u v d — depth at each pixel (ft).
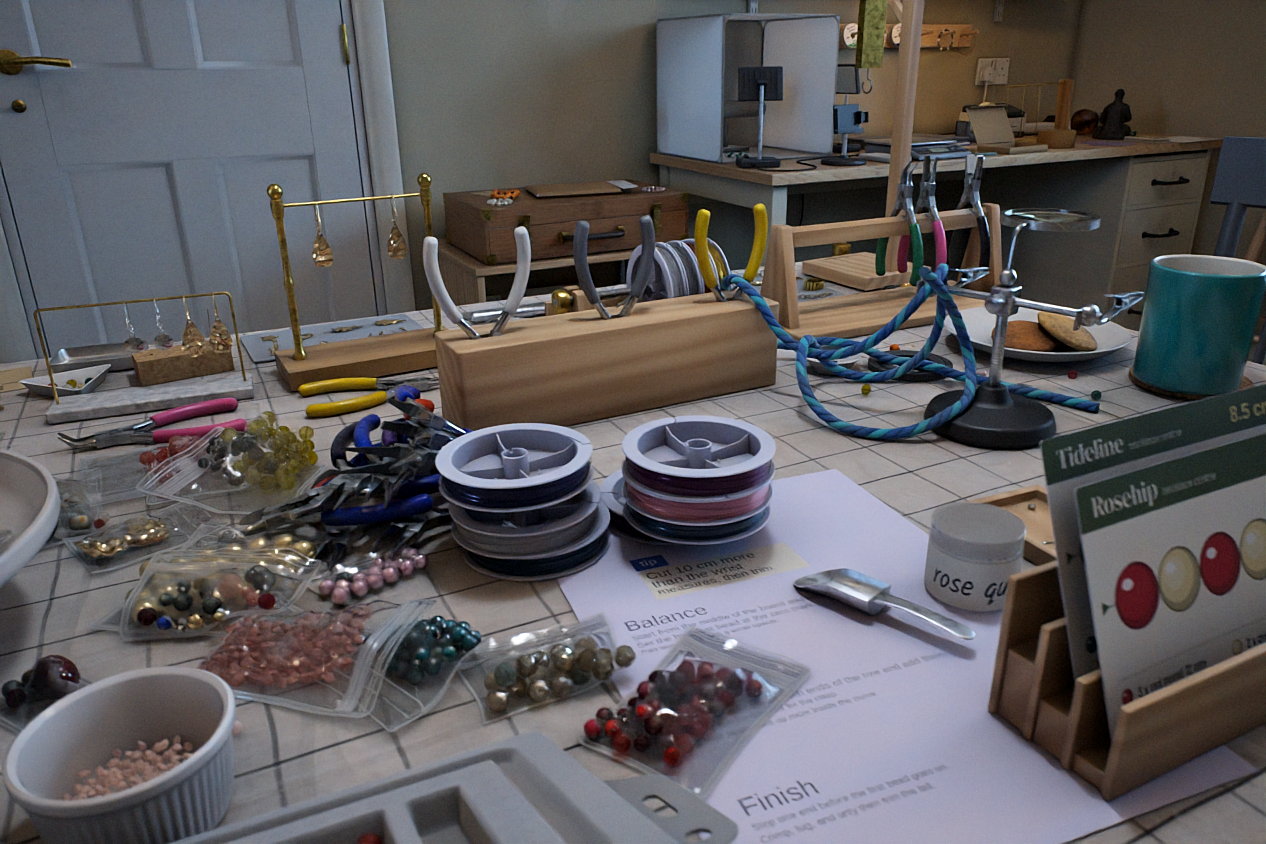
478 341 2.138
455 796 1.001
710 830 0.876
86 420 2.338
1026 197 10.138
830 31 8.021
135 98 6.868
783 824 1.072
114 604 1.536
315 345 2.722
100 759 1.132
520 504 1.520
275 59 7.238
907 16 3.228
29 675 1.298
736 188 7.742
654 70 8.636
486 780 1.001
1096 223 2.071
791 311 2.901
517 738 1.133
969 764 1.158
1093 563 1.100
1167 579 1.159
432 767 1.082
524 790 0.991
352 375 2.572
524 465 1.617
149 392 2.430
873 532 1.725
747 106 8.635
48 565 1.660
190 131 7.096
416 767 1.094
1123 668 1.116
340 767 1.174
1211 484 1.203
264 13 7.105
